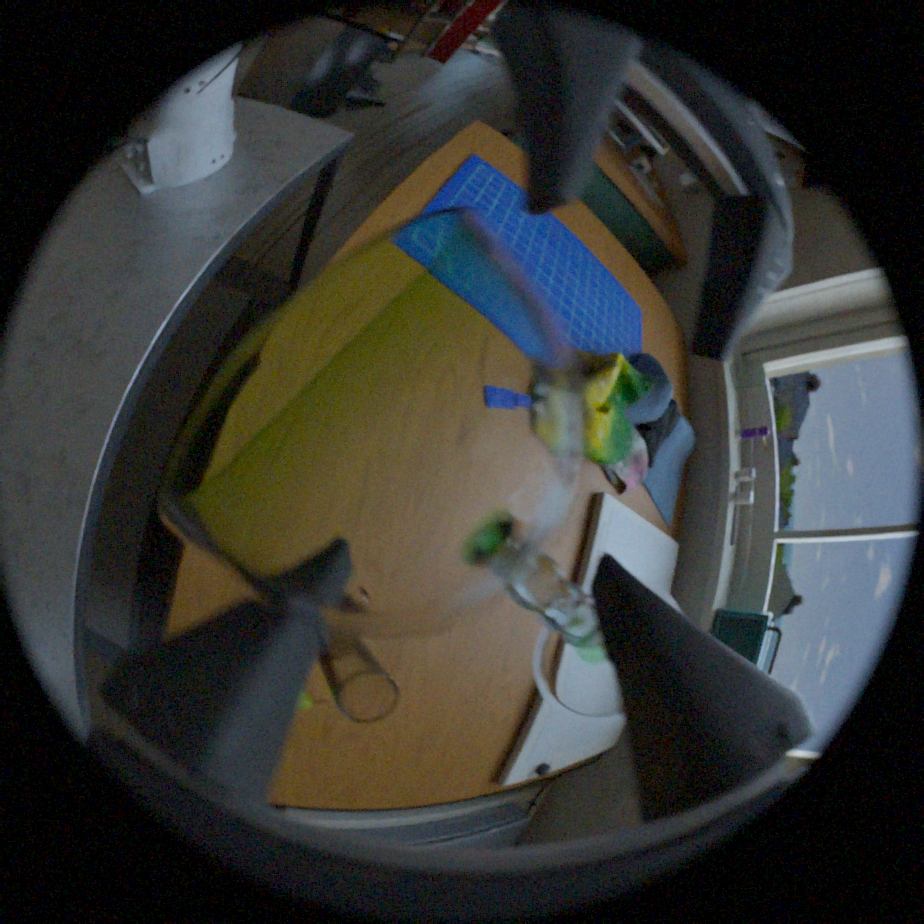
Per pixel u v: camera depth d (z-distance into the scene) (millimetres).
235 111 241
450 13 900
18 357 114
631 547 443
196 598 186
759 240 64
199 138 175
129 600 449
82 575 179
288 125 299
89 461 189
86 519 185
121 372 213
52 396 157
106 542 436
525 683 342
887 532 221
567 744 359
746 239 68
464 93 1687
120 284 201
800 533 441
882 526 238
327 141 337
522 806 452
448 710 286
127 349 216
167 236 228
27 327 117
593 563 391
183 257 245
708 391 668
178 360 563
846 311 357
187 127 145
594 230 538
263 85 624
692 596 531
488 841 325
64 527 162
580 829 376
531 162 55
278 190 304
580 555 402
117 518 461
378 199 1206
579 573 392
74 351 172
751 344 669
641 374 462
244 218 282
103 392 200
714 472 595
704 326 88
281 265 984
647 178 814
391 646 265
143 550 510
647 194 711
